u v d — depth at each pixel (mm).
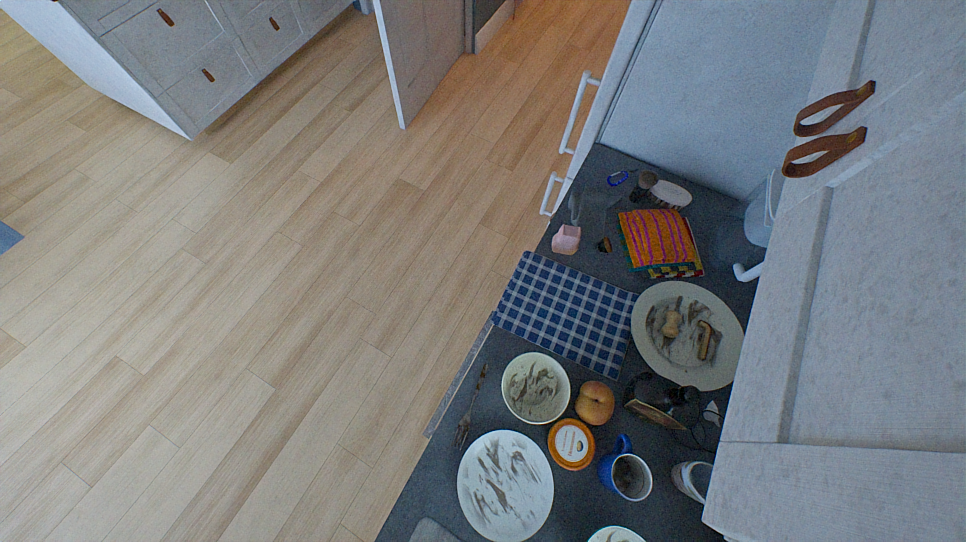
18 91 2599
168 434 1669
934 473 207
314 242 2088
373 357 1810
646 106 1038
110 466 1620
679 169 1145
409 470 1601
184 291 1963
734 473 337
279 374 1777
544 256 1036
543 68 2706
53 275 2007
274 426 1679
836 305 334
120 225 2140
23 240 2100
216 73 2254
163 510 1549
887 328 280
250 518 1532
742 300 978
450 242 2084
